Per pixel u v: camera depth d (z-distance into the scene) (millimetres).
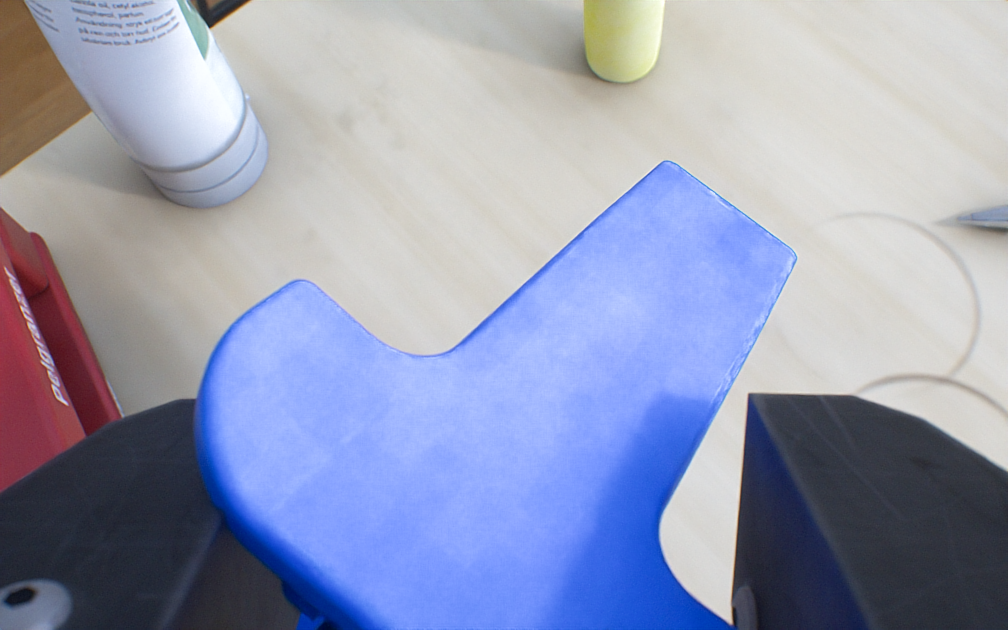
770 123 310
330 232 307
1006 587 67
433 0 340
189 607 68
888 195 297
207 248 308
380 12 340
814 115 310
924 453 84
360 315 294
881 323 280
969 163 299
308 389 84
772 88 315
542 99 321
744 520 97
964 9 322
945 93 309
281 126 324
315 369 85
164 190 308
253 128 307
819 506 76
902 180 298
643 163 308
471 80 326
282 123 325
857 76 314
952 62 314
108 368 294
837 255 290
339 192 312
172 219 313
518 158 312
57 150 327
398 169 314
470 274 297
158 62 251
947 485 79
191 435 88
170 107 266
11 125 1245
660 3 293
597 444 95
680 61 322
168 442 87
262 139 315
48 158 326
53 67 1277
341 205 310
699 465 268
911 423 89
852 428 88
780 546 84
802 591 78
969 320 279
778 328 282
